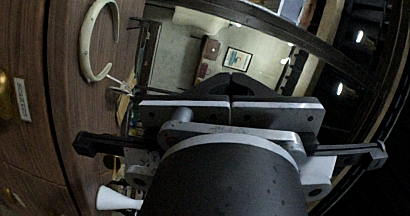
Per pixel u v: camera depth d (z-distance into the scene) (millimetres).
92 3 188
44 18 147
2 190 306
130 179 71
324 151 67
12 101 181
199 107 75
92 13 181
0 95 156
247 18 570
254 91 103
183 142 55
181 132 61
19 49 151
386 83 788
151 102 82
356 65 681
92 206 336
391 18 561
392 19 554
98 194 365
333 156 63
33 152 232
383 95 800
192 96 82
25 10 130
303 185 53
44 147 227
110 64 323
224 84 120
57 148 242
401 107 767
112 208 374
